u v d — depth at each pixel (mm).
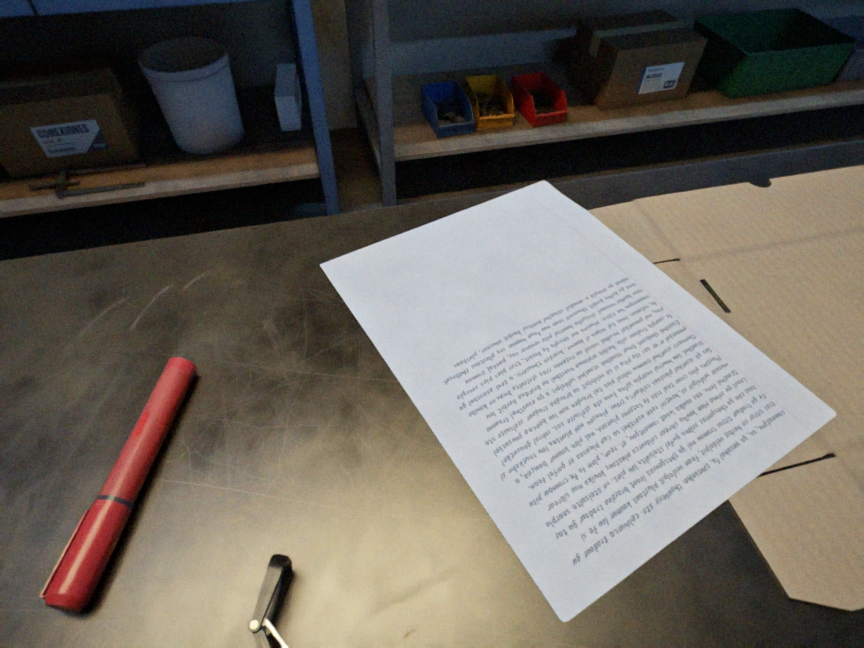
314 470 291
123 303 365
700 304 374
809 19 2003
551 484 286
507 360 338
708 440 305
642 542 270
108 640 238
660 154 2046
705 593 256
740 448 302
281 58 1848
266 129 1688
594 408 317
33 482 283
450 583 256
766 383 332
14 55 1646
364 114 1798
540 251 409
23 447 296
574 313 365
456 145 1657
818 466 297
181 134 1546
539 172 1949
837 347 353
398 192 1850
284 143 1640
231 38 1762
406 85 1899
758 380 333
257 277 385
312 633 241
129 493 267
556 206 445
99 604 247
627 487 286
